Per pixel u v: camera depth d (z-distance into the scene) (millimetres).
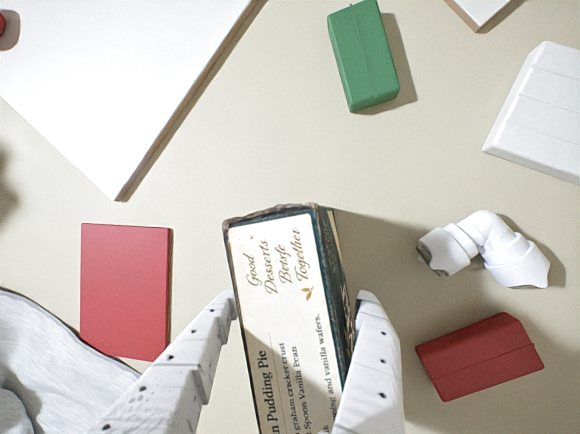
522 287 140
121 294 203
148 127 191
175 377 74
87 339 210
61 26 202
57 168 214
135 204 202
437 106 162
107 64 195
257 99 183
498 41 155
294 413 92
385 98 160
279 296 93
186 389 73
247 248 96
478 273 161
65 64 202
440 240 144
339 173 174
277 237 94
